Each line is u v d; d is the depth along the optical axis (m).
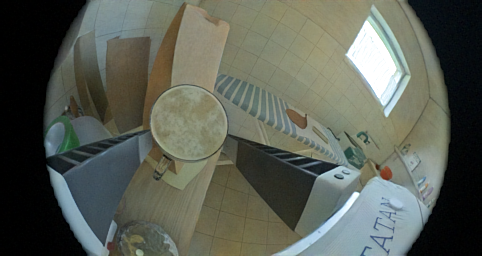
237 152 0.106
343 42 0.611
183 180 0.282
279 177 0.058
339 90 0.834
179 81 0.165
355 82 0.757
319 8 0.506
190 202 0.252
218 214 0.893
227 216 0.912
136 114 0.275
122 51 0.136
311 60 0.752
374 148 1.118
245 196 1.138
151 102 0.186
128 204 0.160
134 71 0.196
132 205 0.165
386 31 0.401
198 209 0.249
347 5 0.406
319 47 0.682
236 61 0.837
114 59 0.130
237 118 1.125
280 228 0.988
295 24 0.620
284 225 1.028
